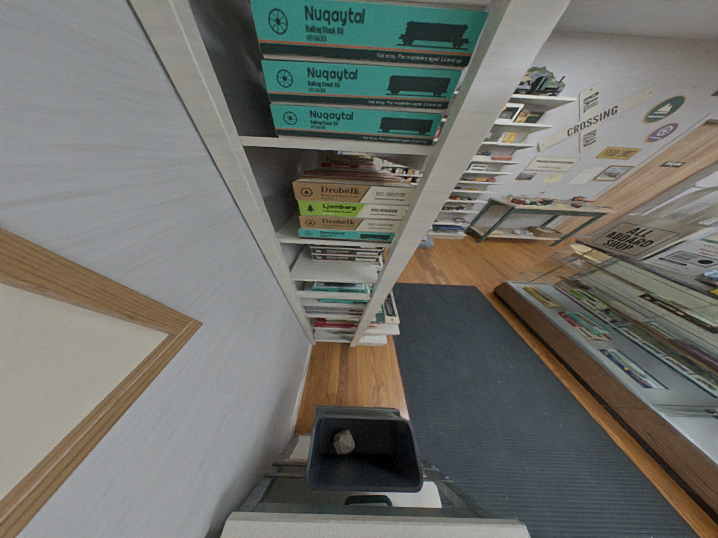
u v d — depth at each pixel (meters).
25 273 0.084
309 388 0.963
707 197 0.763
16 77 0.085
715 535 0.633
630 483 0.725
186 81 0.150
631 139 1.897
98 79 0.111
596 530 0.628
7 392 0.087
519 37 0.127
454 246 2.562
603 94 1.618
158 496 0.180
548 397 0.976
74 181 0.106
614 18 1.203
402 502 0.440
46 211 0.097
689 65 1.461
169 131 0.157
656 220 0.811
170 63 0.142
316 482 0.348
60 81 0.097
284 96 0.174
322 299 0.618
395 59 0.152
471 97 0.153
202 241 0.204
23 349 0.091
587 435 0.847
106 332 0.123
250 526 0.257
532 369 1.102
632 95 1.607
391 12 0.133
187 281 0.190
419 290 1.694
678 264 0.792
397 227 0.312
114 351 0.128
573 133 1.852
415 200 0.248
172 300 0.175
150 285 0.153
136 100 0.131
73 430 0.111
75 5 0.100
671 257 0.802
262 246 0.331
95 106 0.111
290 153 0.457
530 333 1.335
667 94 1.606
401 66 0.156
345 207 0.282
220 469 0.283
